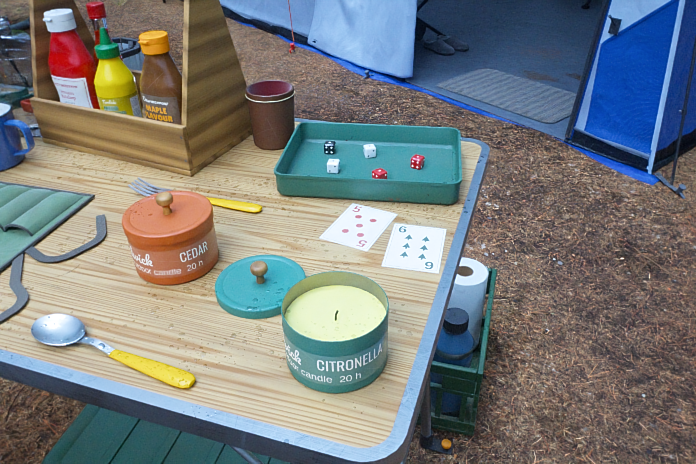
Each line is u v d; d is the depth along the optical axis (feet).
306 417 1.563
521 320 5.205
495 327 5.137
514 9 14.872
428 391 3.834
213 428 1.566
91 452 4.058
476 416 4.342
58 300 1.985
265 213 2.434
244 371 1.704
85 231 2.344
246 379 1.678
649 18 7.042
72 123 2.886
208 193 2.583
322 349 1.533
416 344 1.784
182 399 1.620
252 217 2.410
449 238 2.257
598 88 7.735
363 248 2.207
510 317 5.241
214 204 2.479
